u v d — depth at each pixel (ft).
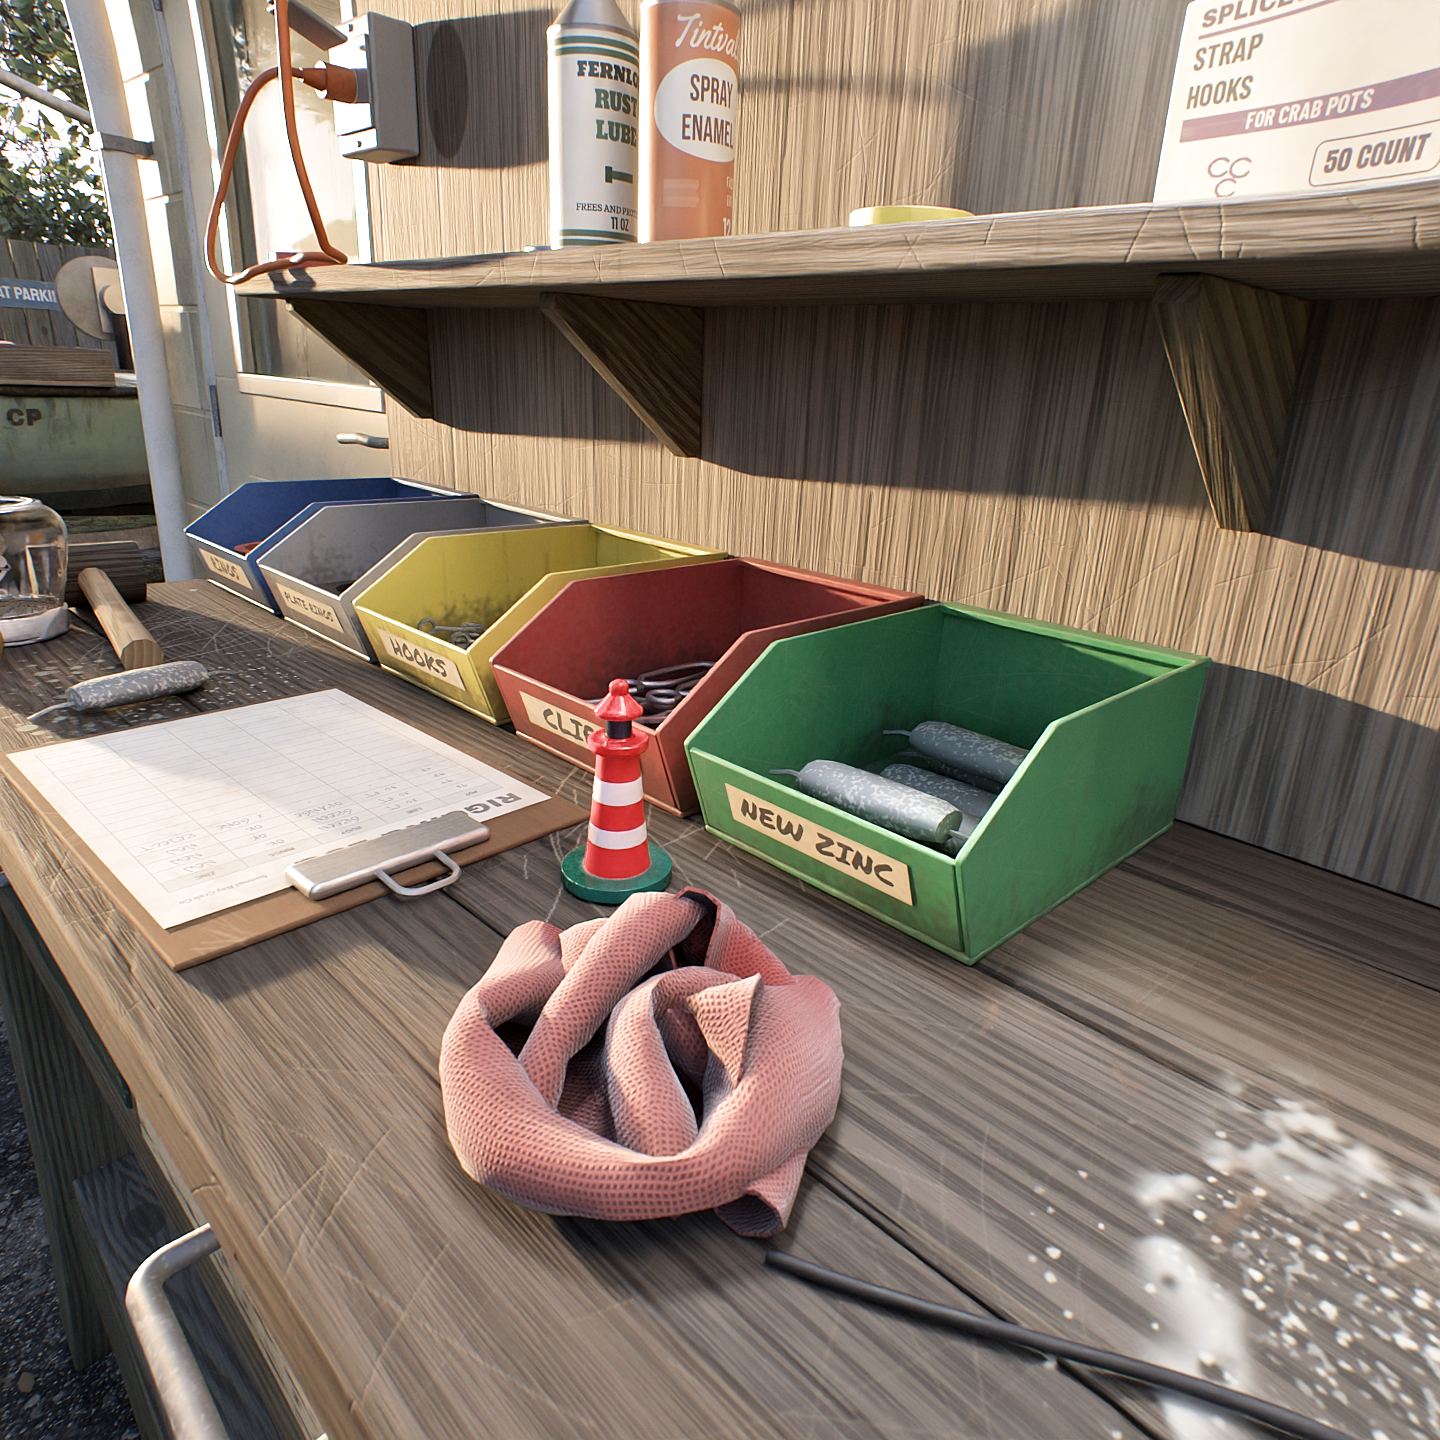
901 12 2.096
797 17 2.281
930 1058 1.286
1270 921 1.666
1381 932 1.640
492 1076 1.067
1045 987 1.448
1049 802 1.530
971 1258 0.998
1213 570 1.872
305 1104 1.162
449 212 3.442
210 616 3.203
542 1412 0.835
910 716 2.270
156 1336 1.247
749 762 1.896
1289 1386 0.892
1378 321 1.611
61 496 12.451
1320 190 1.136
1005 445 2.123
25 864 1.666
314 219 2.576
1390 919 1.682
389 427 4.064
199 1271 1.816
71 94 45.264
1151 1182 1.104
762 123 2.413
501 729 2.350
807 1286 0.960
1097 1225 1.044
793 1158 1.033
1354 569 1.706
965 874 1.392
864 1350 0.899
